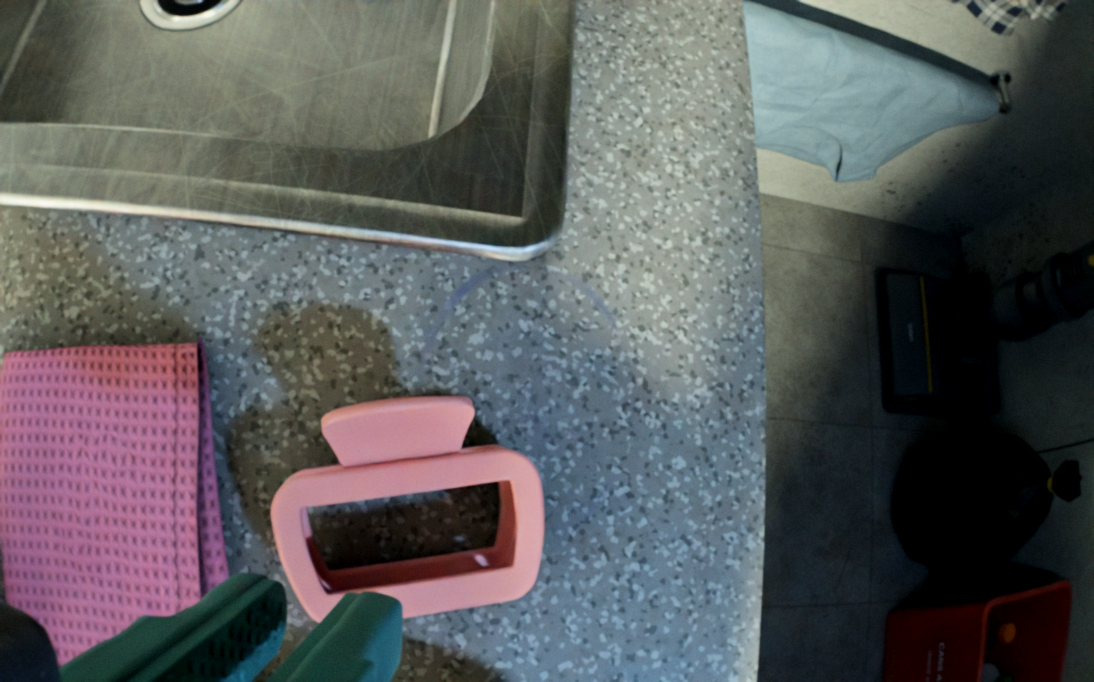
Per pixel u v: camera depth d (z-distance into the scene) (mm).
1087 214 1125
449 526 267
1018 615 1134
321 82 491
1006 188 1282
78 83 453
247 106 475
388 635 134
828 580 1247
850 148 1060
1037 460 1028
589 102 328
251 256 278
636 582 275
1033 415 1244
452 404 221
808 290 1395
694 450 294
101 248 266
